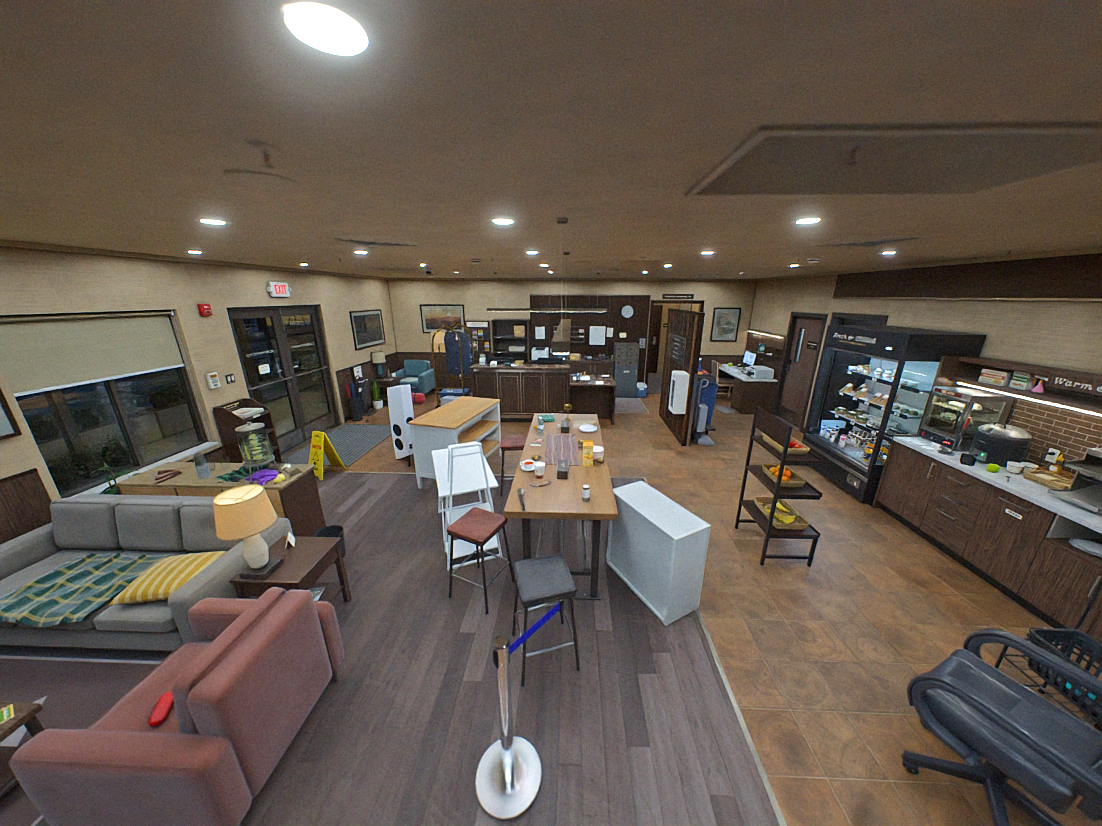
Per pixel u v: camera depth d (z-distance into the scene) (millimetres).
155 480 3059
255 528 2237
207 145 994
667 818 1713
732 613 2823
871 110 791
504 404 6926
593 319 8629
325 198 1536
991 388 3414
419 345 8974
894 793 1803
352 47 594
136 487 3020
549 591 2185
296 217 1918
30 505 2925
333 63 639
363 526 3862
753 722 2101
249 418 4546
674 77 675
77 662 2418
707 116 821
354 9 516
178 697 1499
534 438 3821
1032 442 3292
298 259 4218
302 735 2029
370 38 566
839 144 938
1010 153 992
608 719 2113
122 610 2310
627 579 3113
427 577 3168
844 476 4561
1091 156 1010
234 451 4576
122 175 1249
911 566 3324
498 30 557
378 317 8145
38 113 821
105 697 2210
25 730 2041
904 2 501
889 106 774
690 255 3617
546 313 8616
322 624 2102
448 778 1851
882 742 2009
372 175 1237
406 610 2836
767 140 921
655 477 4934
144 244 2996
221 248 3235
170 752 1455
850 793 1802
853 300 5428
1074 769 1329
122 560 2716
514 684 2300
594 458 3303
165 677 1901
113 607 2335
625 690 2268
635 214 1810
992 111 793
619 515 3085
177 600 2209
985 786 1752
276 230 2311
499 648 1558
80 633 2335
